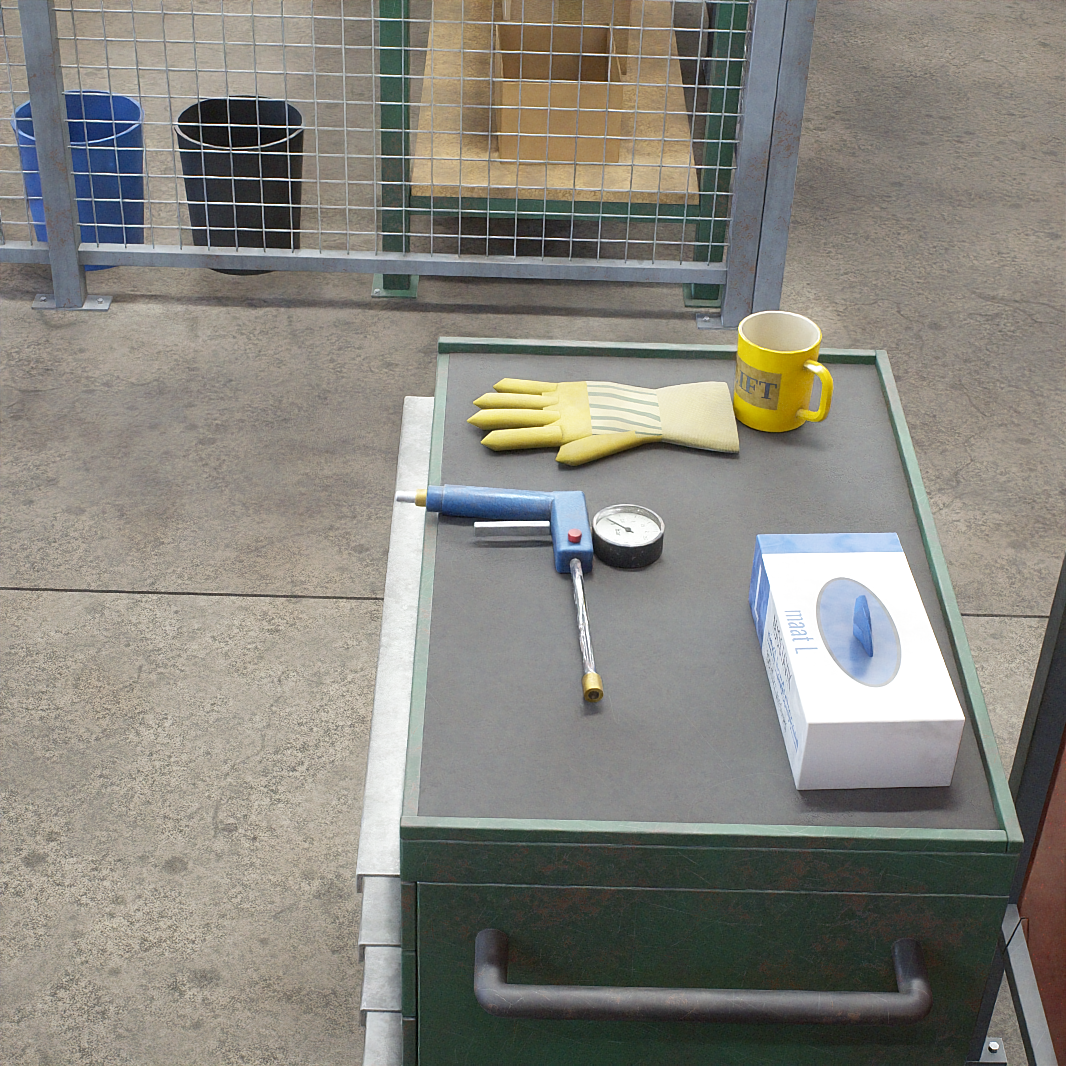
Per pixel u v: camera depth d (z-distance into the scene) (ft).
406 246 11.670
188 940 7.643
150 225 12.464
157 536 9.778
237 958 7.579
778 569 5.173
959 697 5.129
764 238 11.273
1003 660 9.224
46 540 9.718
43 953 7.562
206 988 7.452
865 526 5.739
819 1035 5.082
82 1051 7.189
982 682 9.088
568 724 4.989
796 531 5.706
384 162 11.341
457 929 4.836
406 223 11.578
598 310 11.780
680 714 5.035
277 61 14.664
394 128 11.213
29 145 11.011
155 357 11.162
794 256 12.432
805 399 6.098
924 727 4.720
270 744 8.573
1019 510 10.232
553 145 11.649
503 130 11.574
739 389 6.111
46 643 9.074
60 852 8.000
